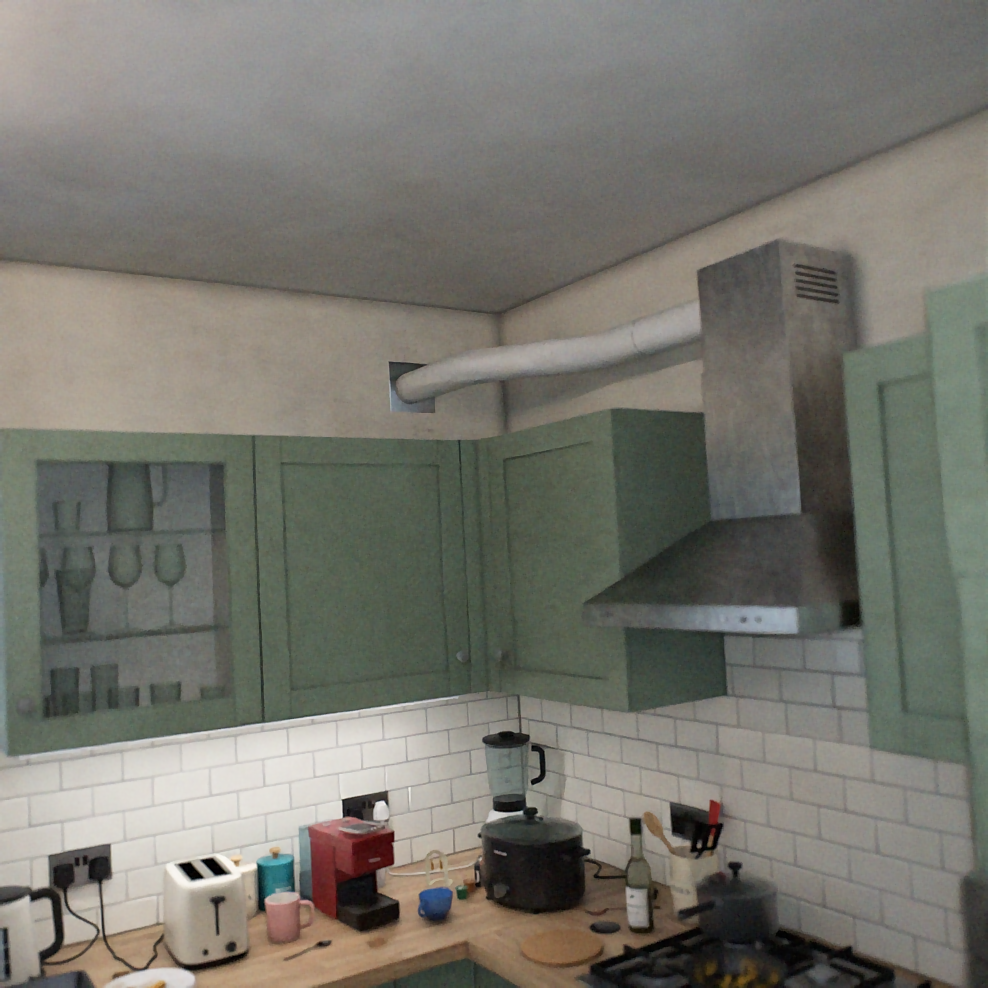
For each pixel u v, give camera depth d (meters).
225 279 2.748
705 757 2.521
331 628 2.536
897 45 1.622
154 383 2.659
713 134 1.946
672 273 2.617
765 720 2.355
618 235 2.546
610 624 2.105
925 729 1.647
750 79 1.721
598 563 2.380
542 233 2.499
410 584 2.674
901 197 2.043
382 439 2.655
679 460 2.437
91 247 2.417
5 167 1.919
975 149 1.906
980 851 1.308
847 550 1.925
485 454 2.782
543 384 3.106
